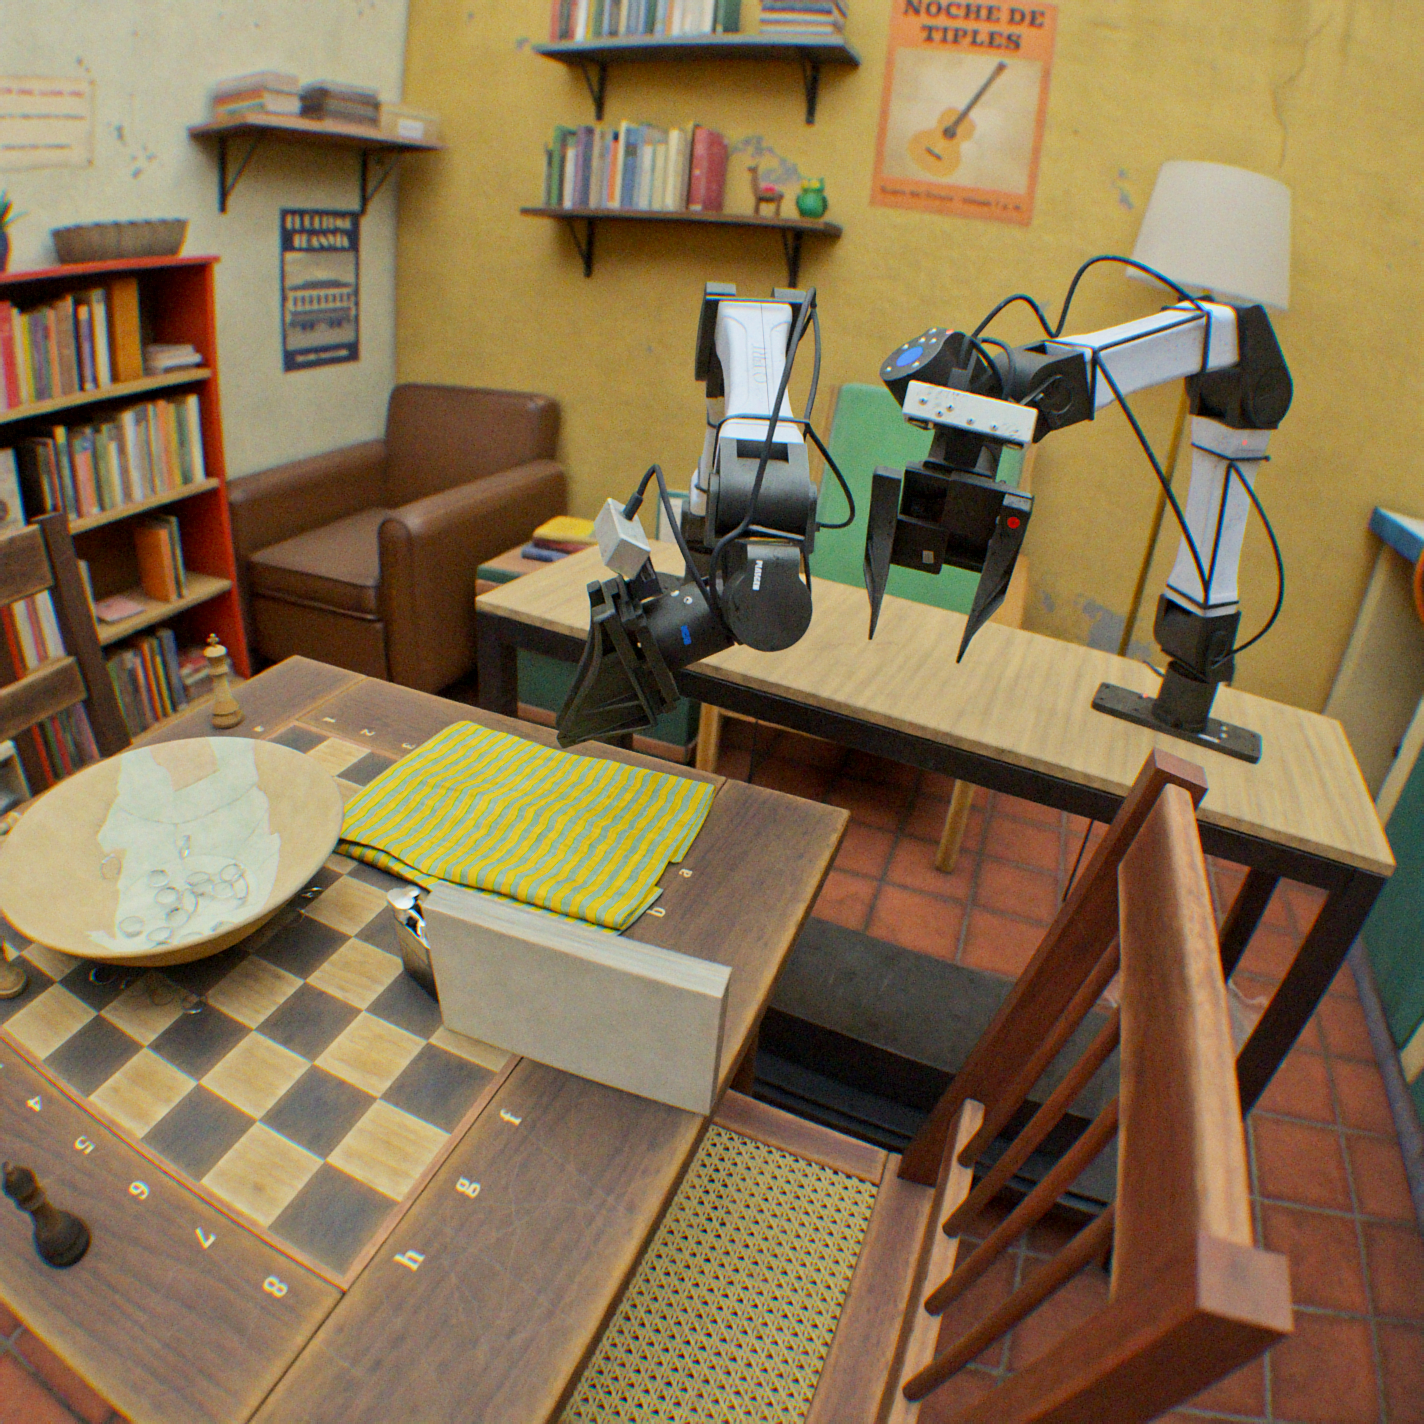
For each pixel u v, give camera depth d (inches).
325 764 29.98
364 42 83.80
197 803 24.64
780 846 28.60
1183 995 14.01
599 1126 18.41
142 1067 17.45
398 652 83.32
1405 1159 48.16
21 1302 11.65
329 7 76.74
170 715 79.21
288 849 23.70
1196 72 66.38
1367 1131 51.10
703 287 92.86
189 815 24.43
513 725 33.84
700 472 38.63
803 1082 47.88
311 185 85.75
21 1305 11.60
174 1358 11.79
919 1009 48.43
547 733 33.56
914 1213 28.05
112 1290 12.56
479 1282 14.64
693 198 81.92
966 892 74.37
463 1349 13.35
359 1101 17.99
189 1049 18.25
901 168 80.49
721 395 32.97
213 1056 18.24
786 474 24.83
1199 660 33.31
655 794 29.77
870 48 75.78
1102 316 80.36
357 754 30.81
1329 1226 44.39
